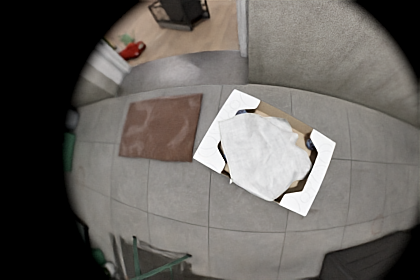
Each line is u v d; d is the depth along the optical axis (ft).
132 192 1.924
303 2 0.666
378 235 1.771
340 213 1.876
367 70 1.227
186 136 2.022
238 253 1.806
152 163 1.998
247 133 1.739
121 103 2.183
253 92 2.155
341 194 1.922
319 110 2.118
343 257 1.503
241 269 1.759
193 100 2.108
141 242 1.789
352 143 2.040
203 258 1.784
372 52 0.918
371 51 0.913
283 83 2.060
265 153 1.770
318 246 1.802
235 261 1.783
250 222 1.881
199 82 2.177
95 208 1.843
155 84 2.200
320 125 2.080
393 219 1.803
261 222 1.881
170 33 2.477
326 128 2.074
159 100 2.122
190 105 2.095
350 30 0.787
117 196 1.904
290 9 0.769
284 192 1.932
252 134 1.825
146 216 1.869
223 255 1.799
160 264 1.734
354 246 1.768
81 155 2.021
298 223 1.871
